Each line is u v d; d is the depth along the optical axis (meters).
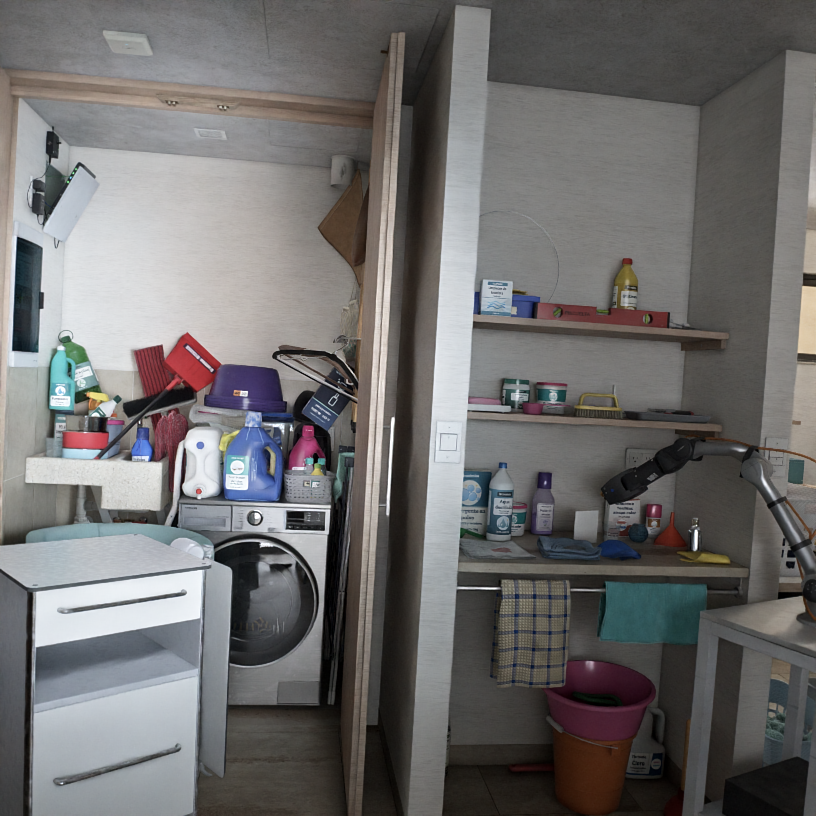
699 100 2.751
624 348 2.816
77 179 3.338
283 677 3.188
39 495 3.431
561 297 2.775
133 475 3.290
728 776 2.405
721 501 2.546
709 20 2.150
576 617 2.843
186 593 1.937
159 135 3.386
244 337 3.768
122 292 3.682
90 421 3.320
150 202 3.678
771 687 3.111
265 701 3.183
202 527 3.109
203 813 2.400
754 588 2.366
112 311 3.681
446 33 2.291
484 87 2.180
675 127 2.800
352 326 3.834
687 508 2.767
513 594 2.290
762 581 2.369
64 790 1.778
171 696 1.952
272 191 3.750
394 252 3.018
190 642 2.028
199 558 2.042
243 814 2.409
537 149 2.737
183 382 3.610
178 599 1.948
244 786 2.576
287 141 3.382
